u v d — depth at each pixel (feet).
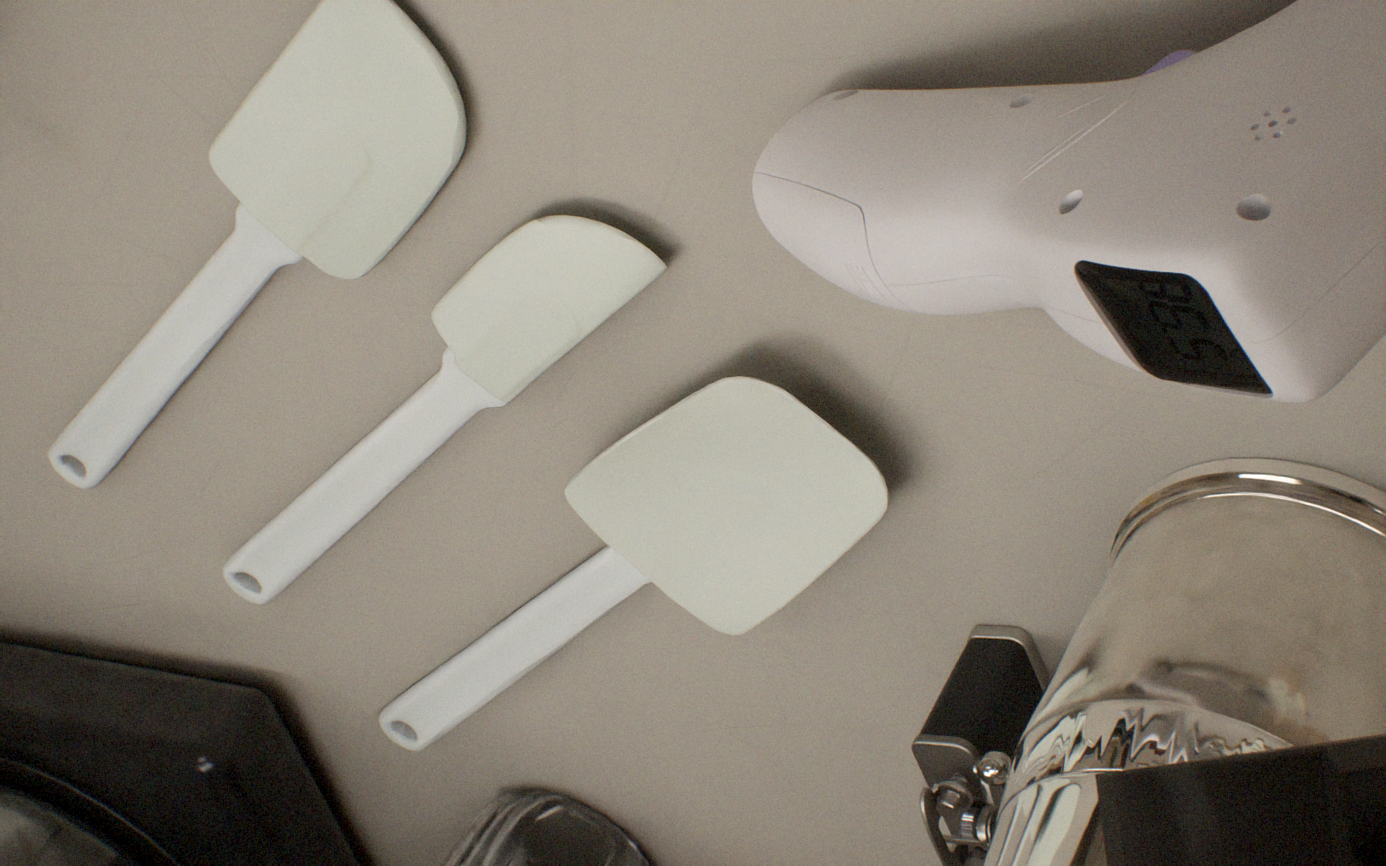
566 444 2.130
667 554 2.081
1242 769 0.651
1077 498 1.895
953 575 2.019
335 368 2.205
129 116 2.098
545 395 2.098
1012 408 1.862
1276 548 1.722
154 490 2.472
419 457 2.184
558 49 1.824
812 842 2.368
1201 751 1.603
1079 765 1.635
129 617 2.663
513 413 2.134
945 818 2.014
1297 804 0.613
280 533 2.373
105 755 2.593
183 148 2.094
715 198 1.854
